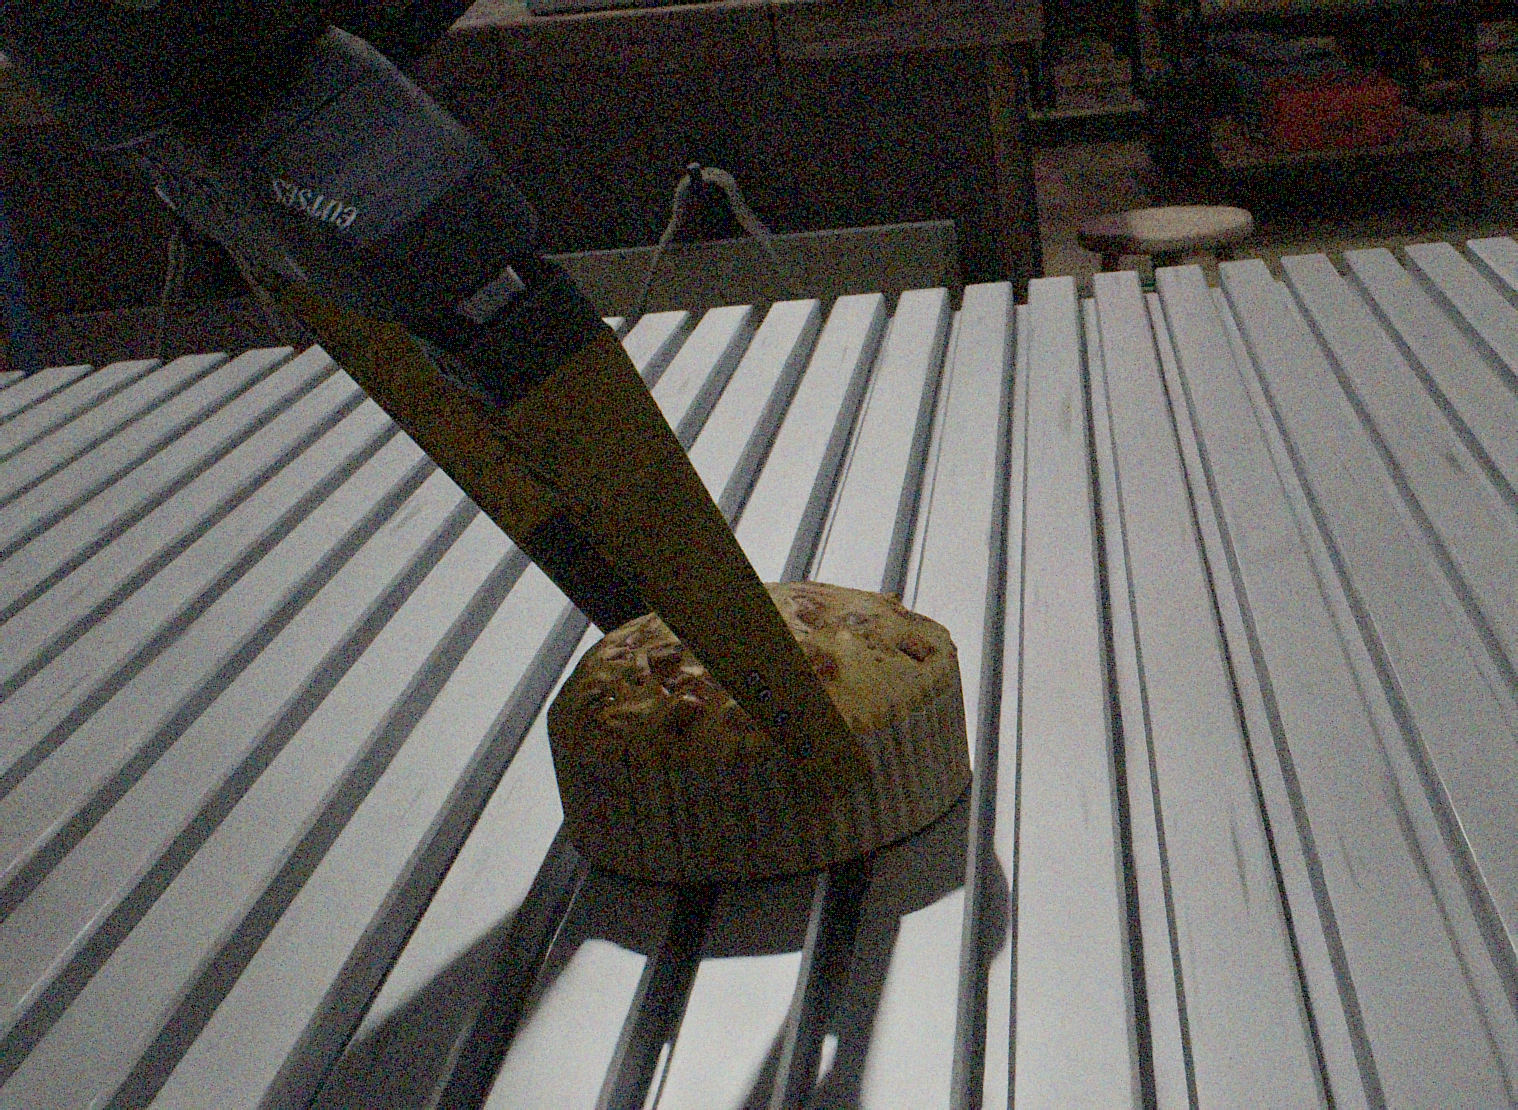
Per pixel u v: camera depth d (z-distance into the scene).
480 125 1.467
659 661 0.489
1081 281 5.579
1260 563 0.669
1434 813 0.516
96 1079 0.423
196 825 0.546
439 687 0.645
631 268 1.447
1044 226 6.412
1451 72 8.572
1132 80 8.423
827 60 1.485
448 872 0.501
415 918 0.508
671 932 0.473
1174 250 3.587
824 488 0.806
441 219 0.374
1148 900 0.491
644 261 1.447
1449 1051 0.398
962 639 0.623
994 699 0.613
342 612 0.687
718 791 0.478
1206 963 0.435
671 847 0.482
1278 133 6.014
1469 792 0.502
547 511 0.526
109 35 0.385
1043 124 8.038
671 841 0.481
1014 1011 0.424
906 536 0.757
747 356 1.001
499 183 0.380
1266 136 6.297
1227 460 0.780
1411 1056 0.398
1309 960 0.460
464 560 0.730
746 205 1.475
